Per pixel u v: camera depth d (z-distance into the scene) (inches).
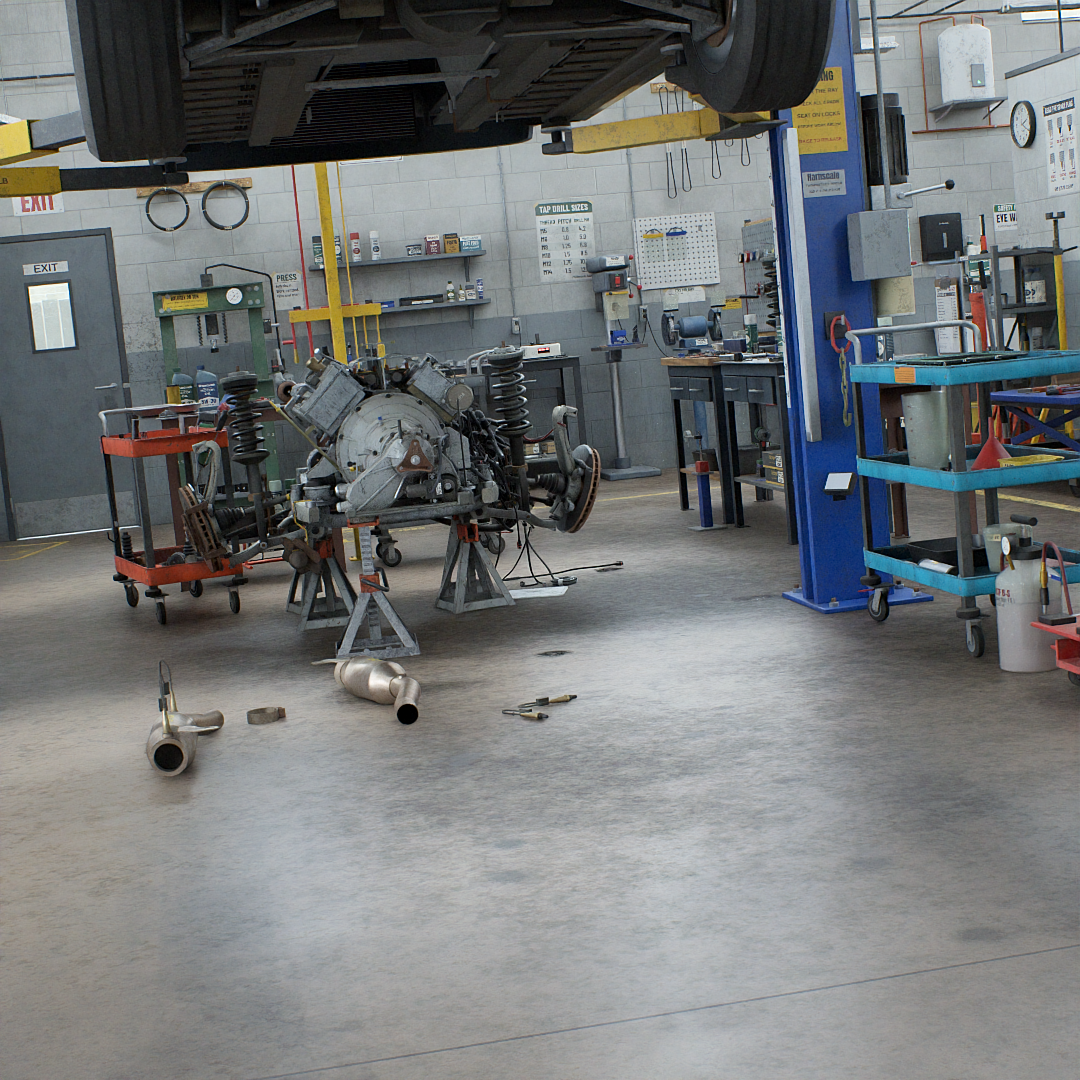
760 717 198.92
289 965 133.10
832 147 258.91
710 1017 115.63
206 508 288.07
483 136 325.18
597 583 312.68
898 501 334.23
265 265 507.11
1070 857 140.37
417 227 513.55
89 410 502.48
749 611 268.87
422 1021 119.67
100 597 359.13
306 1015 122.72
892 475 235.34
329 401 284.06
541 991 123.06
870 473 243.20
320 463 291.15
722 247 529.77
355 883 151.94
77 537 494.28
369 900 146.92
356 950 135.03
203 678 256.69
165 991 129.99
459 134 325.68
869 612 251.05
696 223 526.89
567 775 181.59
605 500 455.23
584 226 521.92
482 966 129.05
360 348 514.06
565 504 303.71
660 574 316.20
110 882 159.01
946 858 143.24
